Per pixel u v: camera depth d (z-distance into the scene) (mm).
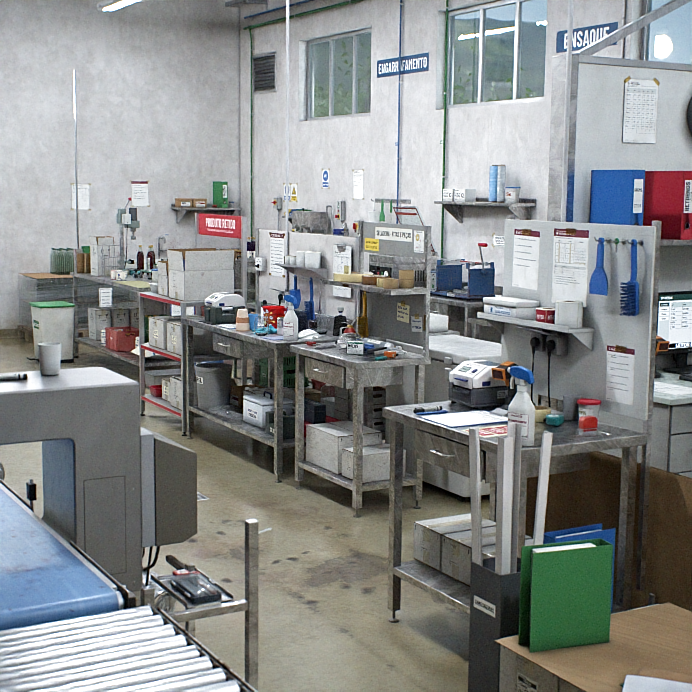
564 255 4762
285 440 7377
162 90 14497
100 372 3806
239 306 8144
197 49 14652
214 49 14760
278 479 7323
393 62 11850
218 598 3348
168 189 14690
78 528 3595
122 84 14245
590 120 5633
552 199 5679
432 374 7061
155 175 14586
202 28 14650
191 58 14628
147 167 14523
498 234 10532
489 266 10674
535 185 10049
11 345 13269
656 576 4516
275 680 4399
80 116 14045
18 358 12303
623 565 4492
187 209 14503
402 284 6581
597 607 3793
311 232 13550
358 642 4773
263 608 5142
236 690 2560
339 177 12929
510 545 3900
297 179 13781
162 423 9066
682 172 5562
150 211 14611
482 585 3990
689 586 4371
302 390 7084
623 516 4476
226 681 2655
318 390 8719
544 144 9916
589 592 3775
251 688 2601
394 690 4324
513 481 4093
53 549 3474
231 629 4897
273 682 4382
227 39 14827
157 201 14639
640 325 4415
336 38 13028
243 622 4976
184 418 8605
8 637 2840
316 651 4676
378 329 7084
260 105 14507
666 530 4465
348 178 12762
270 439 7401
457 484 6901
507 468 3842
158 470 3705
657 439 5271
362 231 7180
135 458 3657
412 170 11671
